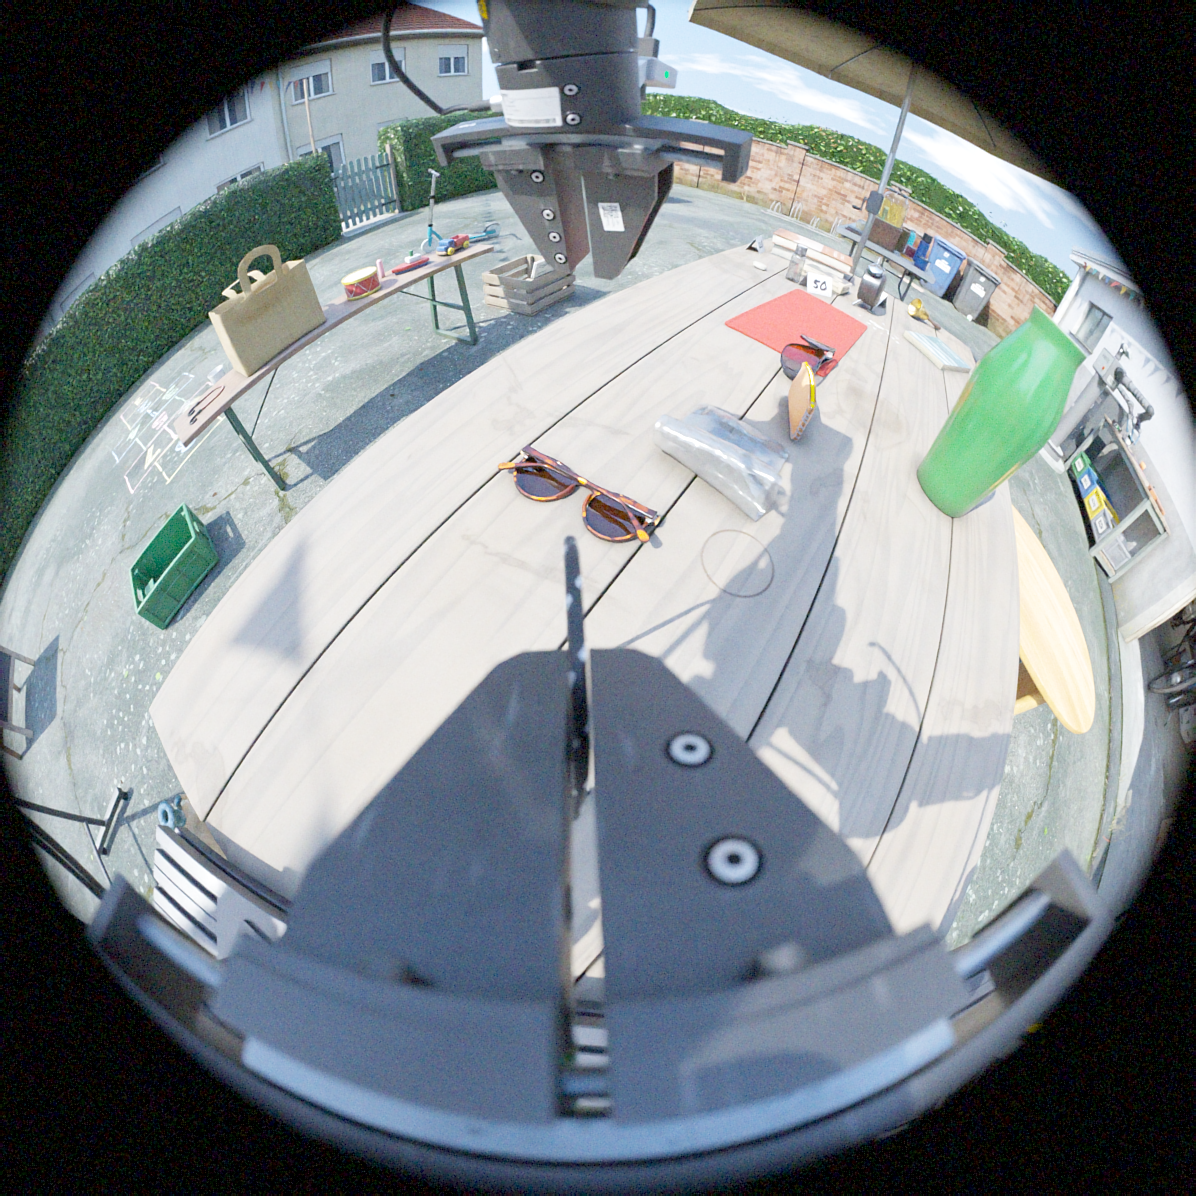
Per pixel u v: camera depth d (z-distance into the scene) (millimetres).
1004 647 315
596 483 370
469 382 436
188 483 1309
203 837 574
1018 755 926
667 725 67
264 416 1504
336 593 307
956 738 271
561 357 465
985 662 306
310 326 1014
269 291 774
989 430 277
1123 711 956
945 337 760
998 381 241
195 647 270
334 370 1653
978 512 408
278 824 217
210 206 1461
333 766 245
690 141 86
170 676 253
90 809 555
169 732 229
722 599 323
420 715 270
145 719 818
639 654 88
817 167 3671
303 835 218
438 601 310
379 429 1430
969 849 220
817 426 438
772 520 363
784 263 789
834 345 555
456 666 288
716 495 372
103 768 668
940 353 627
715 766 58
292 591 305
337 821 227
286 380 1643
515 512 351
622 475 376
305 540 329
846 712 284
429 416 407
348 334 1839
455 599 312
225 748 235
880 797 251
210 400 869
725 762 58
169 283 1706
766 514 366
